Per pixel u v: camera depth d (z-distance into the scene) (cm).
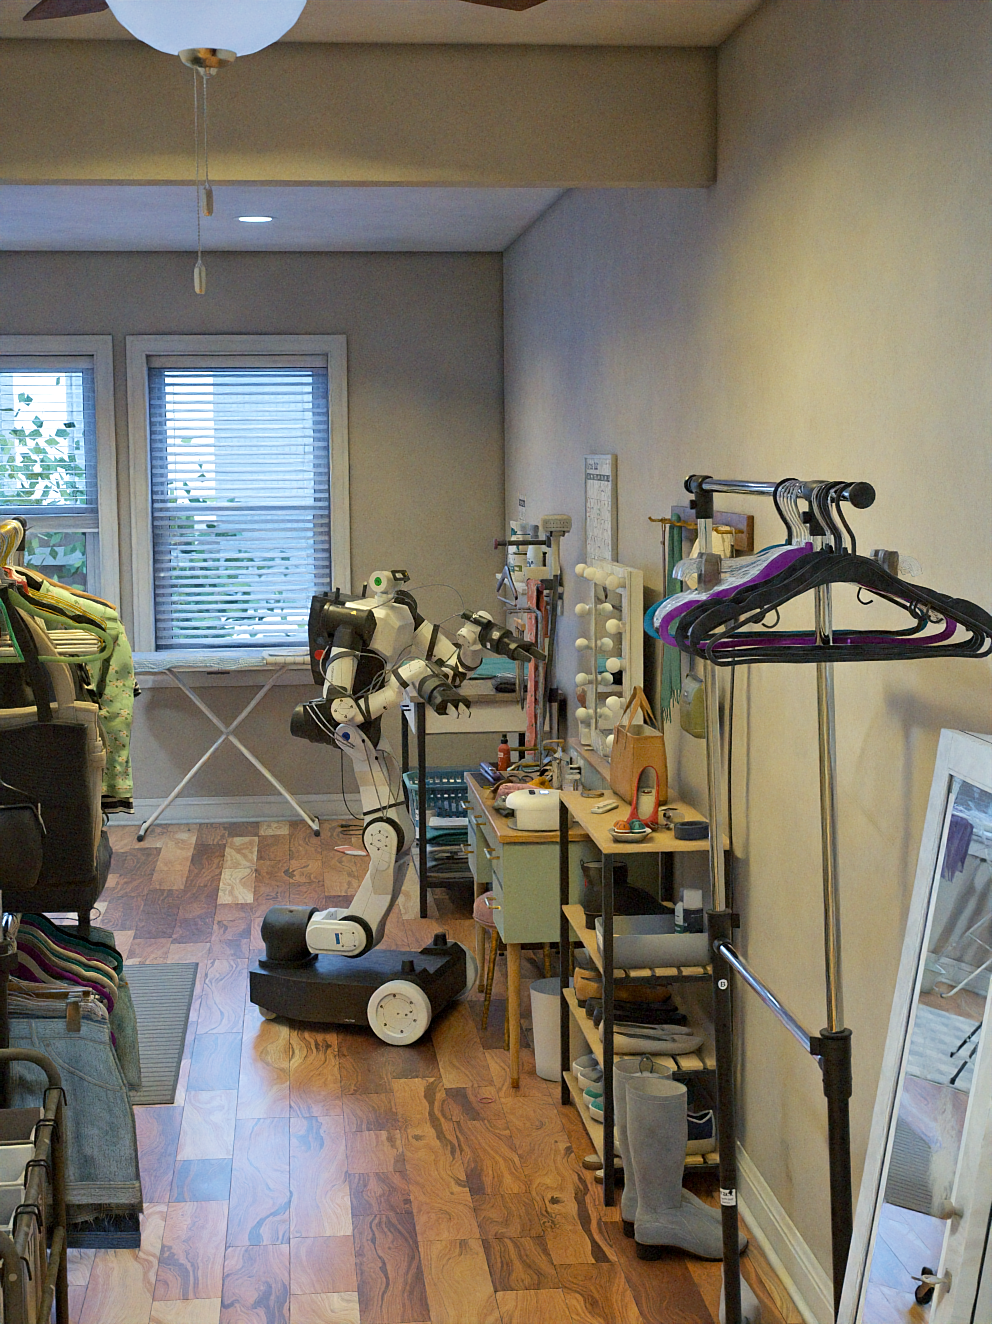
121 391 984.4
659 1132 451.5
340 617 617.6
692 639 273.7
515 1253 462.1
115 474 986.6
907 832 356.0
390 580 635.4
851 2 381.2
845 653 278.8
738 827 491.6
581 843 573.1
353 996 633.6
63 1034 374.0
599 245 690.5
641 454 616.3
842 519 270.0
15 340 975.3
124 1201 376.8
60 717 378.9
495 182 499.4
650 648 607.3
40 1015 376.6
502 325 999.6
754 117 460.9
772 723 454.6
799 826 432.1
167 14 247.2
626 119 498.6
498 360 1001.2
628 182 501.8
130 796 431.5
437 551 1008.1
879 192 365.5
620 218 646.5
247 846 946.4
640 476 618.8
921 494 344.4
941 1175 237.7
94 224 865.8
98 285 978.0
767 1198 465.5
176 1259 460.7
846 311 388.3
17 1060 361.0
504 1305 434.1
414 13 457.9
